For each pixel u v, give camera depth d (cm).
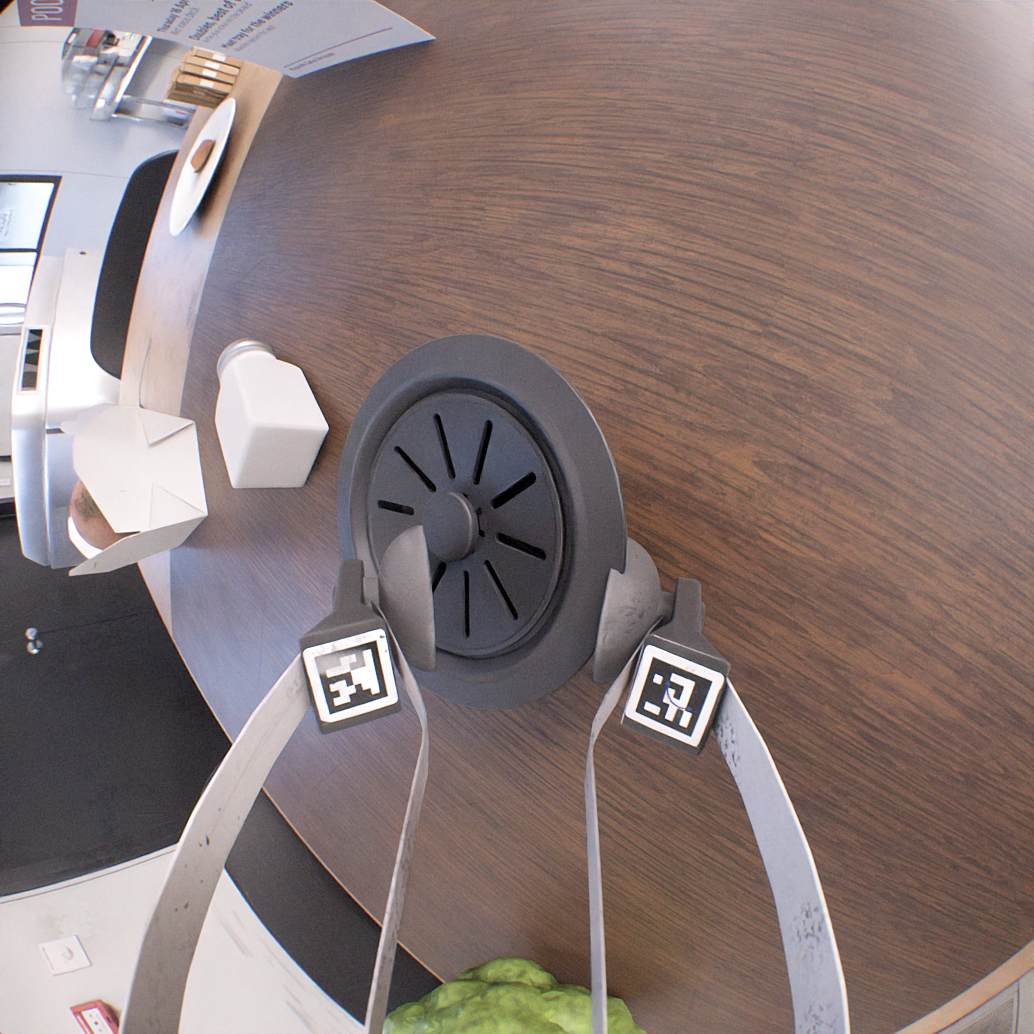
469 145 18.9
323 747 31.0
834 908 12.7
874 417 11.9
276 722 8.3
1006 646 9.7
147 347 51.3
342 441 25.5
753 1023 14.3
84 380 75.6
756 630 14.6
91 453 28.9
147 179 58.1
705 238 14.0
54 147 155.4
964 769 10.3
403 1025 15.7
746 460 14.4
